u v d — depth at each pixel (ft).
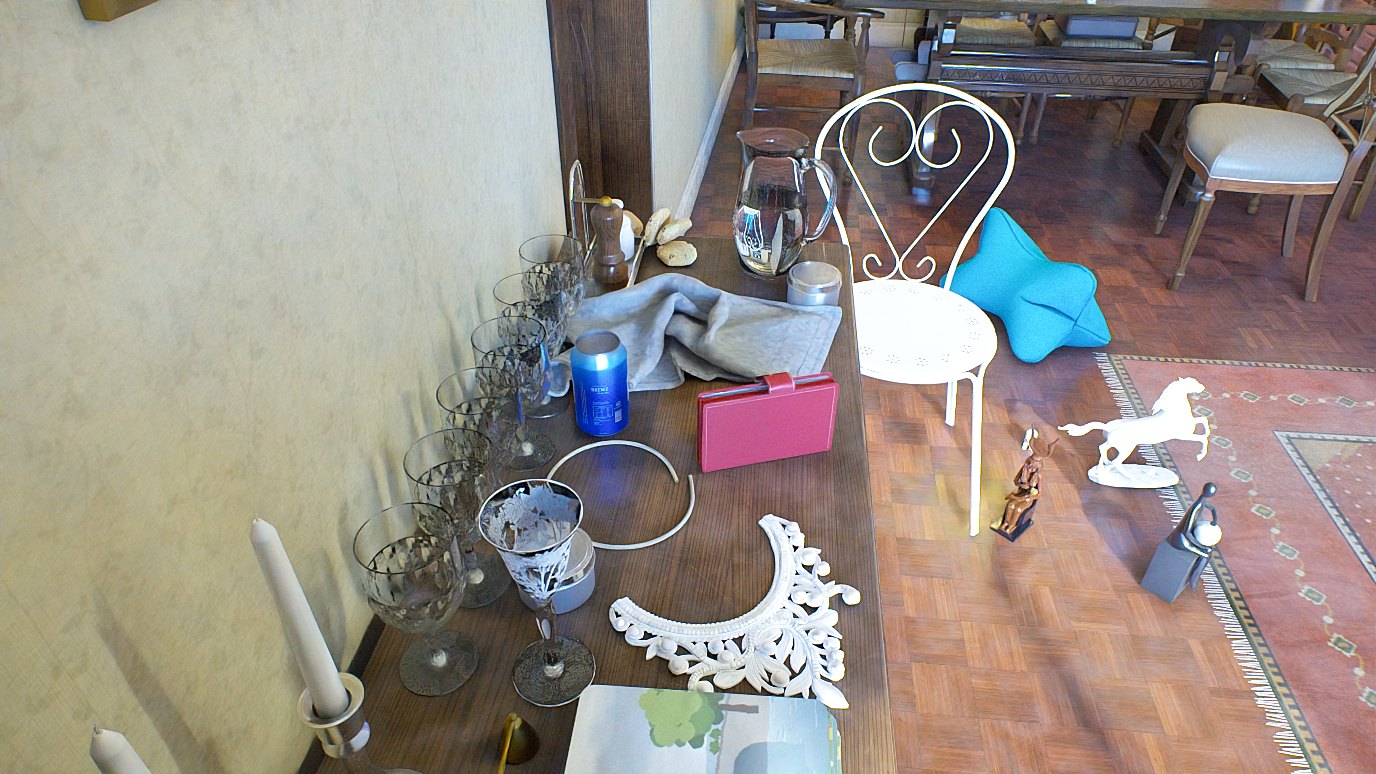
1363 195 10.932
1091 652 5.861
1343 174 8.714
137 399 1.721
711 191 11.729
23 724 1.497
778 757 2.309
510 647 2.698
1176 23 13.767
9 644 1.458
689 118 10.637
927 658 5.813
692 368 3.802
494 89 3.756
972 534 6.688
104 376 1.631
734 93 14.940
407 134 2.901
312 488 2.425
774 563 2.979
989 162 12.600
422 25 2.966
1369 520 6.848
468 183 3.510
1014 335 8.569
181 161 1.805
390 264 2.834
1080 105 14.582
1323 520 6.844
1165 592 6.181
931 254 10.348
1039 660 5.807
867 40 10.749
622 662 2.657
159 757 1.854
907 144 12.398
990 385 8.266
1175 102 11.979
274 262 2.168
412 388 3.077
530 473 3.332
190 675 1.941
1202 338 8.941
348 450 2.624
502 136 3.907
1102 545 6.639
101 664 1.670
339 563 2.612
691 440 3.495
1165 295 9.626
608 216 4.221
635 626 2.736
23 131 1.422
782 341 3.994
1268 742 5.345
